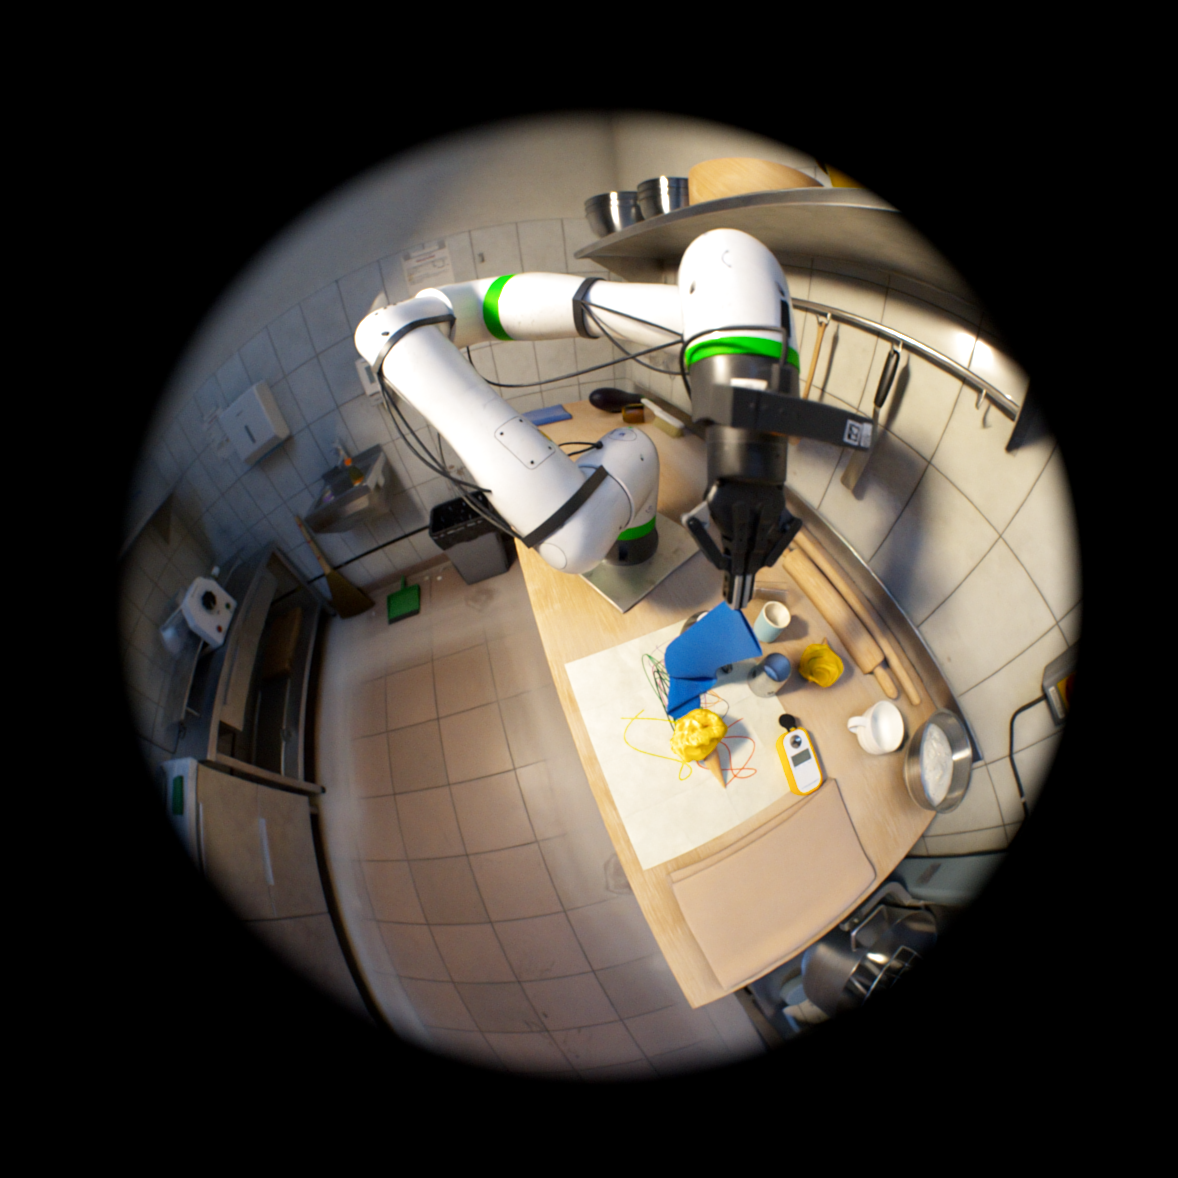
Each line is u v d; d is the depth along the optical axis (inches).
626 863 12.78
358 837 34.35
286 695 42.57
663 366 41.18
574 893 32.24
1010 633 7.49
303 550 51.81
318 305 19.68
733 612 12.01
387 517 58.23
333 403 34.79
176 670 17.67
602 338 46.38
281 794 27.04
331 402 34.42
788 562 22.78
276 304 14.04
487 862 35.07
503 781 43.78
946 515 12.11
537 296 11.10
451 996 16.25
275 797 25.27
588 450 17.05
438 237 20.92
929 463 12.17
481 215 20.17
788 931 7.97
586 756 16.81
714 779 15.28
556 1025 14.44
